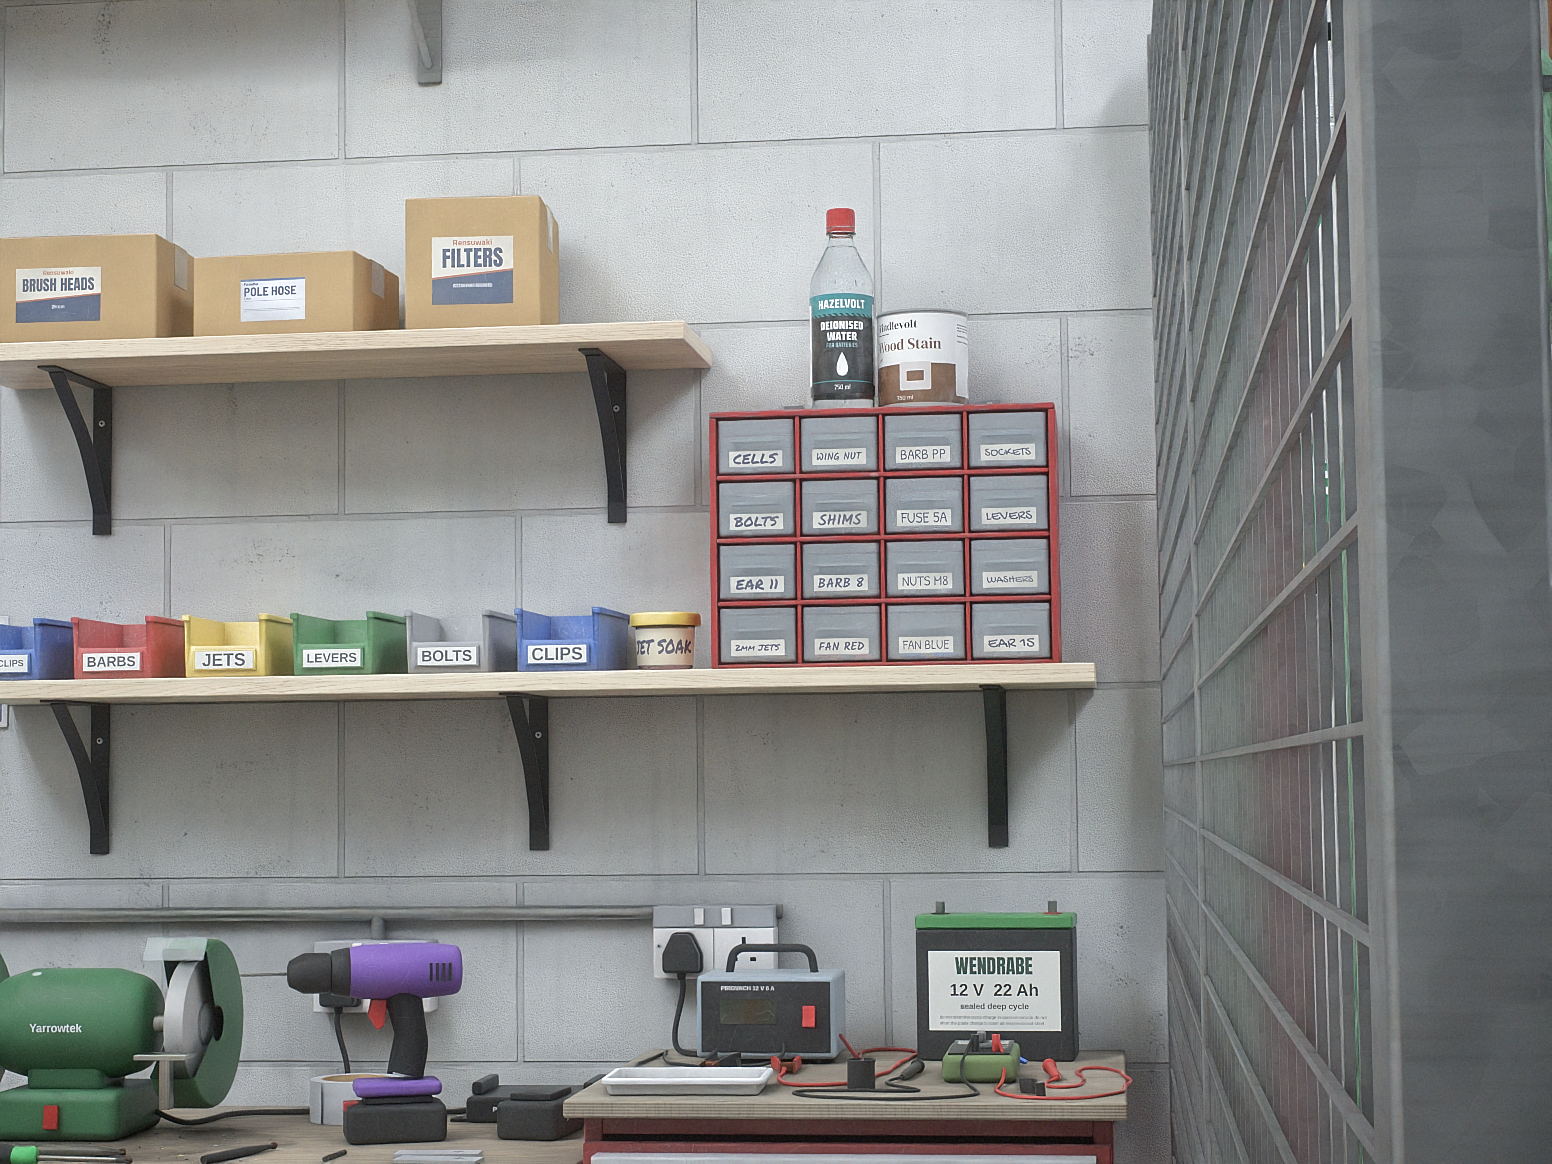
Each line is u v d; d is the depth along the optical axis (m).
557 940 3.237
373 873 3.272
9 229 3.393
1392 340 0.588
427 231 3.116
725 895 3.215
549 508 3.277
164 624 3.179
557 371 3.274
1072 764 3.173
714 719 3.232
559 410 3.284
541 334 3.066
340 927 3.272
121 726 3.326
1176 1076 2.910
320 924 3.276
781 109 3.276
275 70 3.363
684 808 3.229
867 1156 2.657
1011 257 3.226
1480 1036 0.575
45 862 3.326
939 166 3.246
